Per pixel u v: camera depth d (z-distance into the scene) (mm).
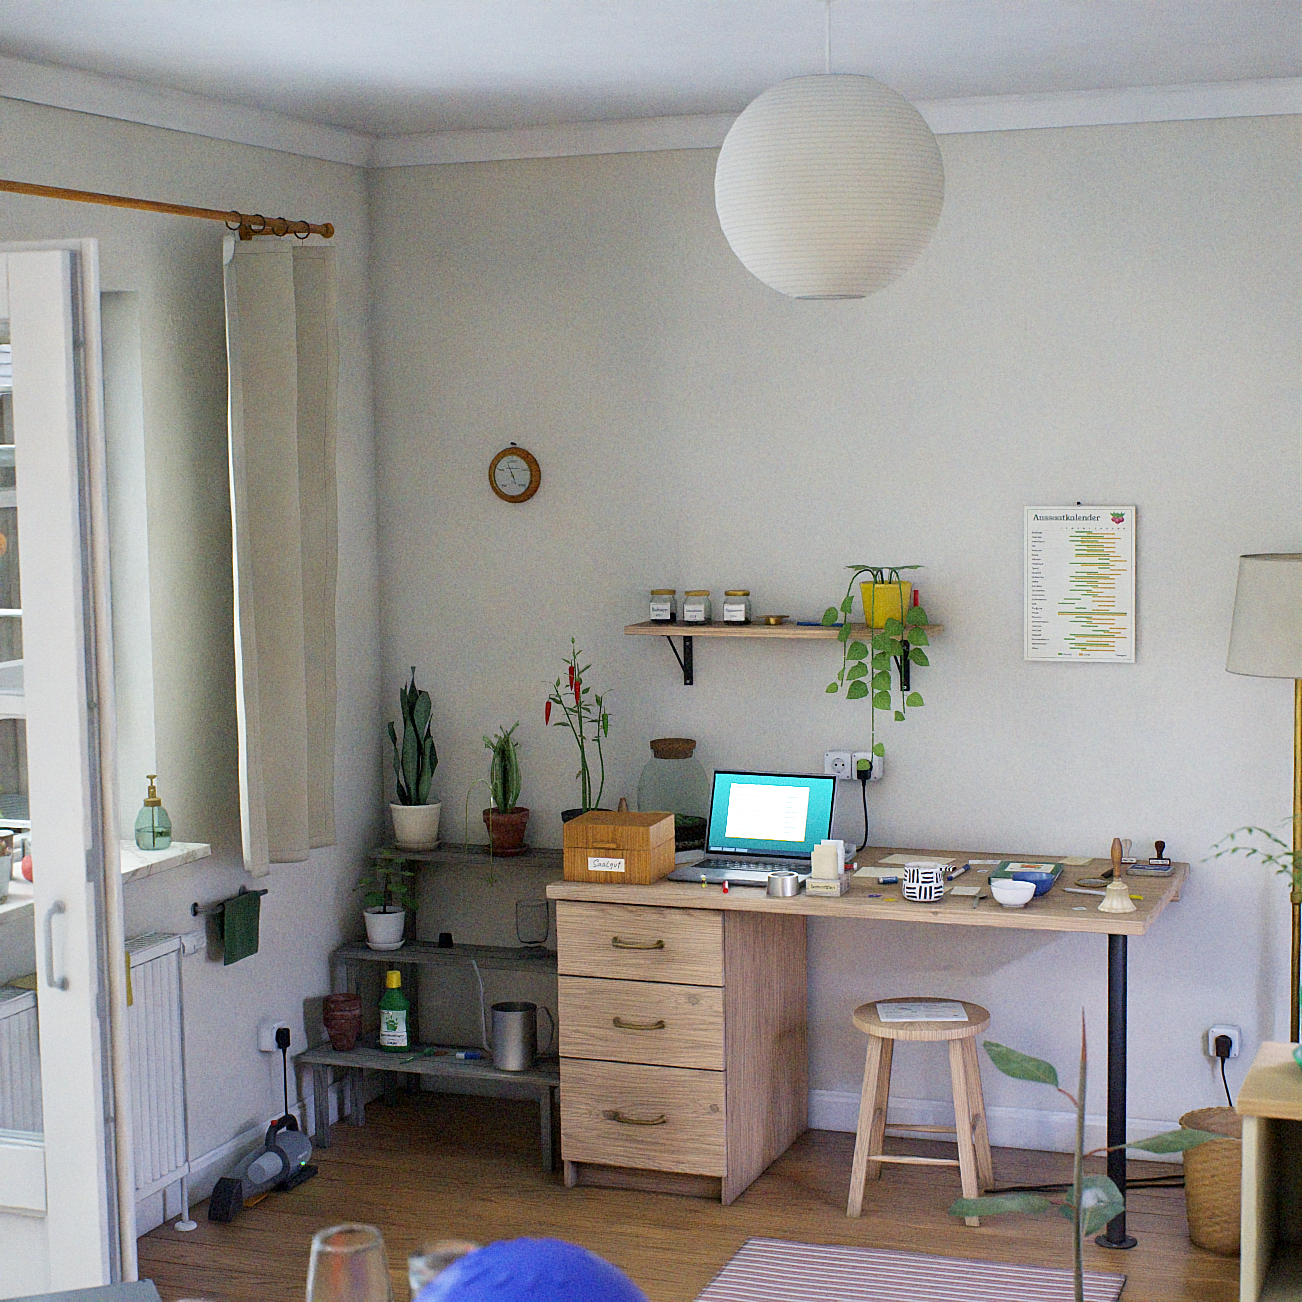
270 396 5428
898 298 5804
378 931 6107
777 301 5916
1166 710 5665
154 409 5359
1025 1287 4939
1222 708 5617
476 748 6343
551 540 6204
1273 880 5613
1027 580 5742
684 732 6121
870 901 5288
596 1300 1924
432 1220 5428
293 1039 6016
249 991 5807
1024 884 5236
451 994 6444
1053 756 5776
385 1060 5914
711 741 6096
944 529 5819
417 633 6373
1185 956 5707
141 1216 5349
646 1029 5463
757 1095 5683
